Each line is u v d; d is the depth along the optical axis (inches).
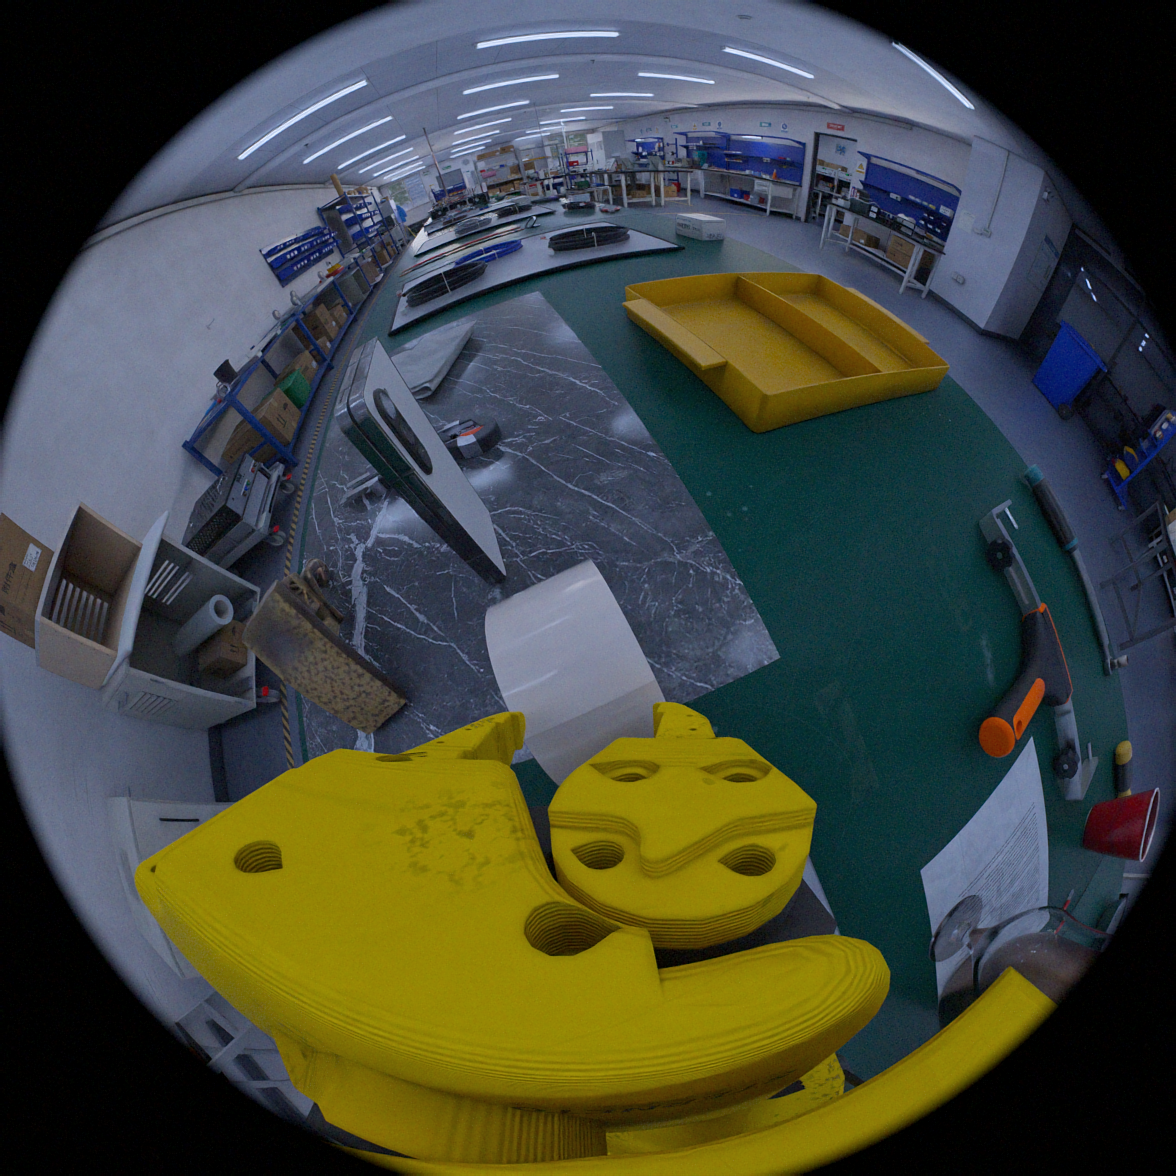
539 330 14.35
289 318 65.59
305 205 72.77
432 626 8.82
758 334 12.45
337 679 6.69
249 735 39.65
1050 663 4.60
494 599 8.90
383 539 10.26
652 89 65.50
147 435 27.90
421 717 7.88
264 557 55.22
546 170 142.25
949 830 4.76
